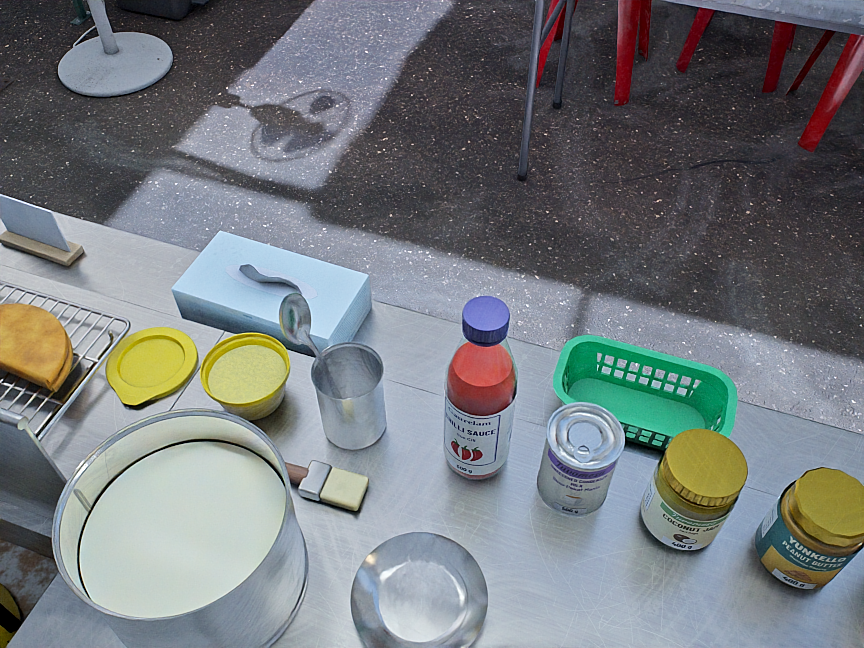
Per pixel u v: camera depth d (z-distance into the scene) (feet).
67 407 2.887
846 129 8.641
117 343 3.075
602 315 6.931
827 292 7.102
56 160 8.316
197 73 9.359
